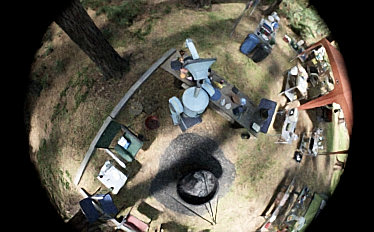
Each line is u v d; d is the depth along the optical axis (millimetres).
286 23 4611
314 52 3069
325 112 2451
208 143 2435
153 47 2756
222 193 2235
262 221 2104
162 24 2986
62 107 2103
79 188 1759
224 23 3333
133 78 2525
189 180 1781
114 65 2136
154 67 2544
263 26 2454
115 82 2452
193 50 1384
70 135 2020
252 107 1870
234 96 1783
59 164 1758
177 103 1229
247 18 3703
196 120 2255
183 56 1905
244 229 2020
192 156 2343
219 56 2926
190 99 1213
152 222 1889
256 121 1828
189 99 1212
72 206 1523
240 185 2312
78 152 1982
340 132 3665
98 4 2924
